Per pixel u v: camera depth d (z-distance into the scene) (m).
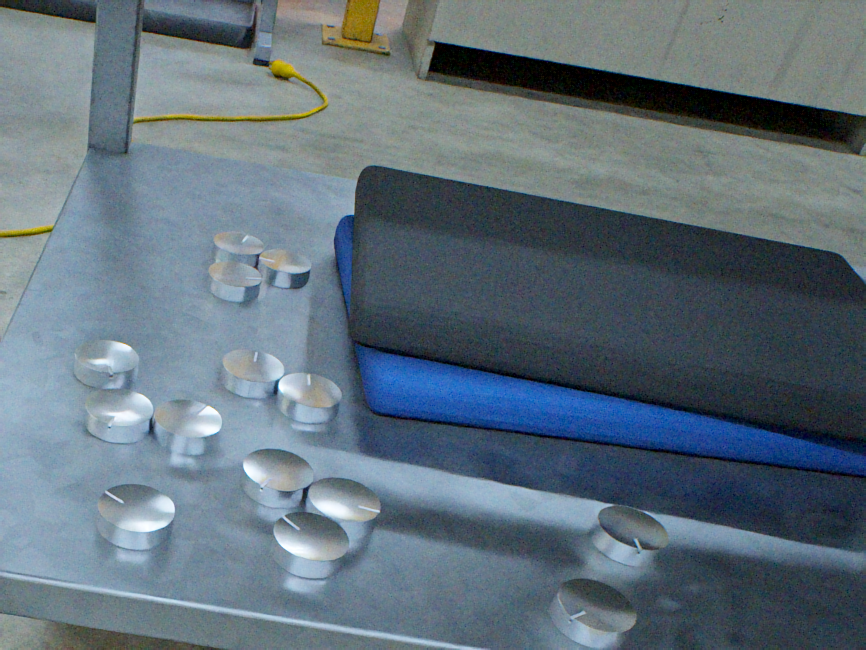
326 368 0.751
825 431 0.691
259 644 0.559
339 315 0.818
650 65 2.194
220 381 0.718
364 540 0.605
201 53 2.187
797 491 0.712
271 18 2.200
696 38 2.154
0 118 1.737
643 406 0.702
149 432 0.655
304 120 1.946
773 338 0.722
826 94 2.200
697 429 0.706
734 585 0.621
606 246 0.810
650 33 2.156
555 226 0.827
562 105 2.265
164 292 0.806
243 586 0.560
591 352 0.680
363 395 0.730
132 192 0.946
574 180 1.898
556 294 0.728
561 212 0.853
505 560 0.609
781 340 0.722
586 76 2.484
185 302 0.799
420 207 0.818
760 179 2.057
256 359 0.723
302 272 0.836
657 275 0.779
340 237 0.869
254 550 0.585
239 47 2.253
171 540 0.581
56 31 2.163
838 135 2.374
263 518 0.608
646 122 2.254
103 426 0.638
